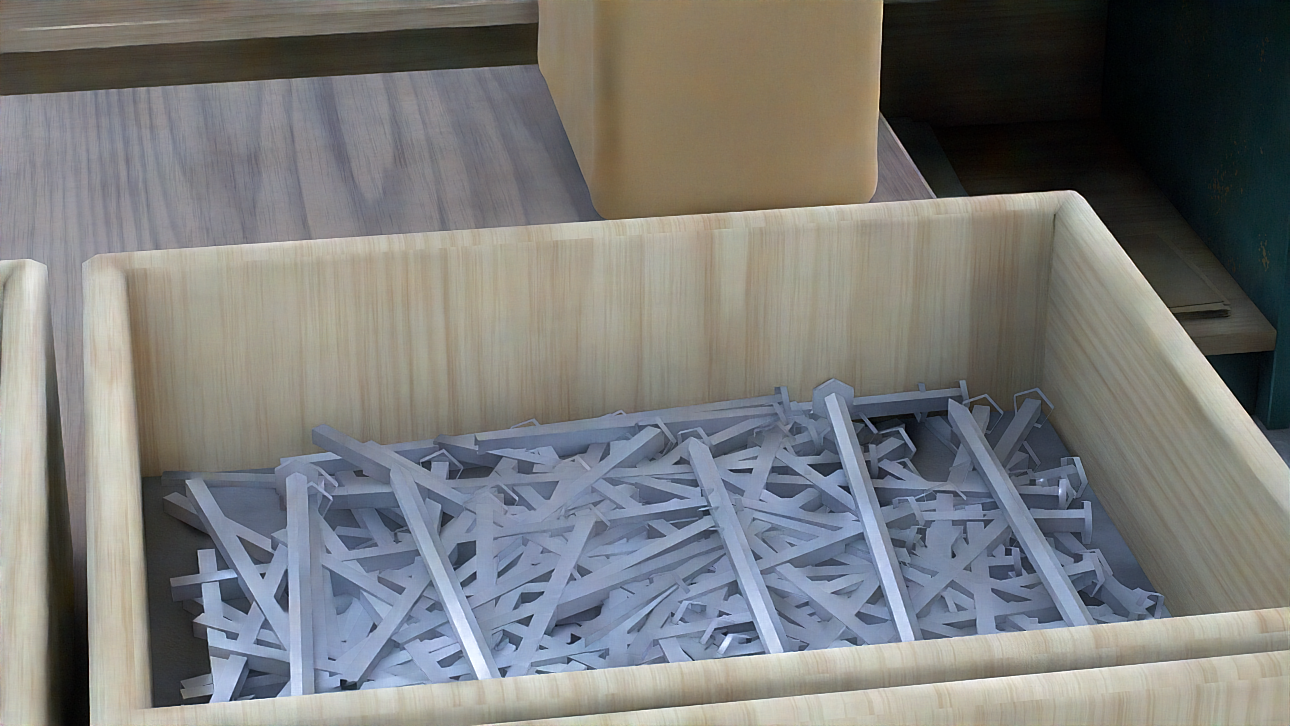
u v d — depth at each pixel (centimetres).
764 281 90.5
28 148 120.6
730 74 112.6
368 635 80.2
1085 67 310.2
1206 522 79.7
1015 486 86.5
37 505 74.4
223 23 239.5
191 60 293.3
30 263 86.7
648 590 80.9
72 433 98.8
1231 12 273.2
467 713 66.4
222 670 78.2
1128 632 68.9
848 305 91.3
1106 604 83.4
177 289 87.3
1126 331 85.2
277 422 89.7
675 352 91.0
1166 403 82.2
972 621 80.0
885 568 81.1
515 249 88.6
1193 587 81.1
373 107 124.7
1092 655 68.6
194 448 89.6
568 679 67.0
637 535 84.5
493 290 89.0
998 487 85.2
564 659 78.3
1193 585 81.1
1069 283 90.2
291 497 84.1
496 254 88.6
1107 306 86.8
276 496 88.7
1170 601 83.1
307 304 88.2
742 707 66.1
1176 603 82.6
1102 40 309.2
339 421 90.1
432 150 120.6
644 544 83.5
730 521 83.2
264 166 119.0
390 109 124.5
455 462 88.3
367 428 90.3
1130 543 86.2
